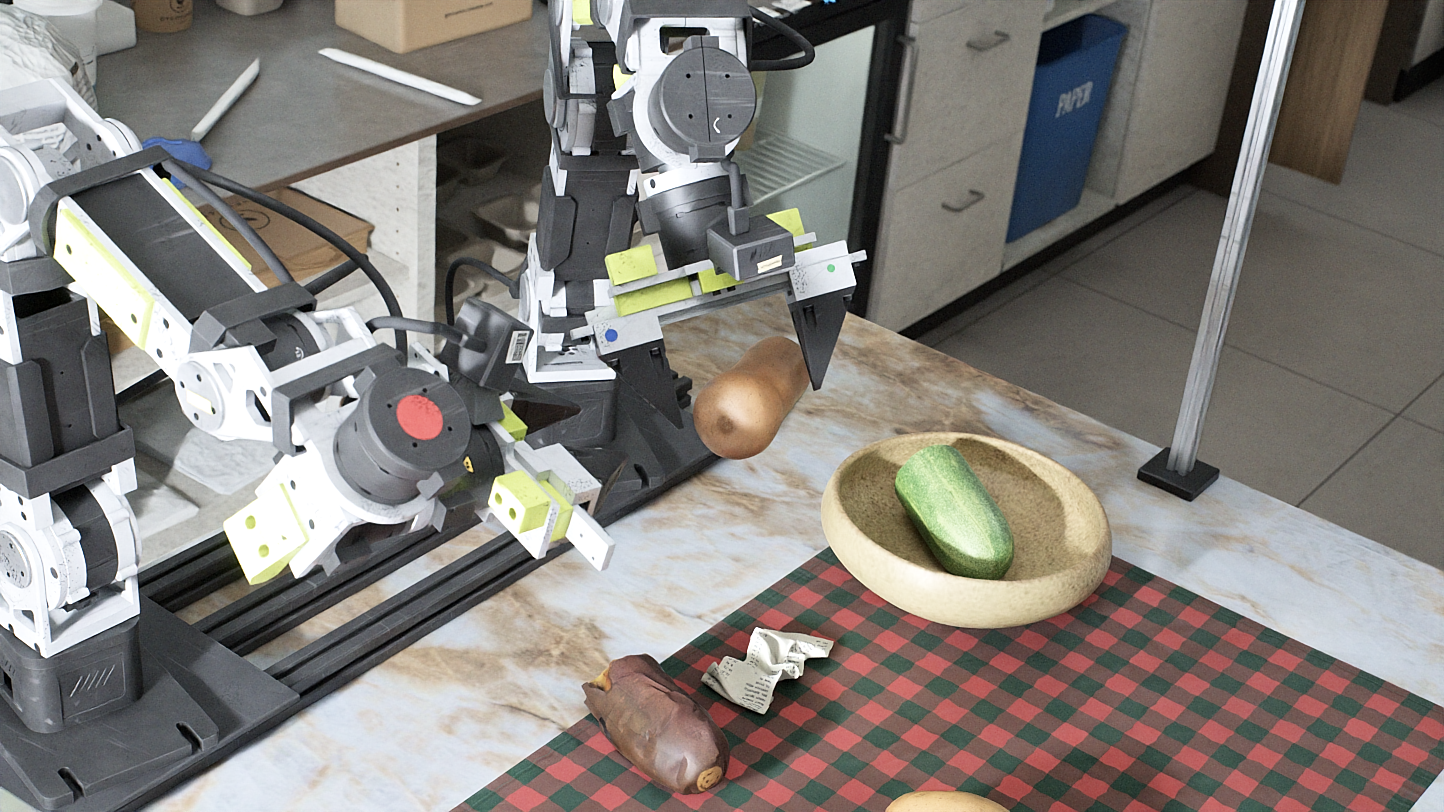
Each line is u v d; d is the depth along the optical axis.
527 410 1.263
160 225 1.187
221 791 1.451
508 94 2.558
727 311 2.156
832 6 3.270
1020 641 1.711
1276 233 4.714
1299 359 4.186
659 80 1.253
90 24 2.307
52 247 1.193
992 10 3.679
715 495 1.851
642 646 1.649
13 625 1.391
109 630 1.414
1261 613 1.787
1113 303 4.310
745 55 1.311
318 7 2.740
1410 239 4.770
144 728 1.429
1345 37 4.589
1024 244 4.230
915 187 3.705
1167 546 1.862
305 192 2.772
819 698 1.616
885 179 3.651
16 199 1.179
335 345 1.161
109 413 1.340
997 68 3.782
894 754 1.568
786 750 1.557
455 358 1.181
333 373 1.107
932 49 3.559
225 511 2.627
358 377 1.087
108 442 1.342
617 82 1.387
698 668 1.631
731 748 1.552
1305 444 3.888
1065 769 1.575
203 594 1.635
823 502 1.746
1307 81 4.680
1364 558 1.882
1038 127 4.088
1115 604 1.773
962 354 4.041
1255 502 1.945
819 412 1.998
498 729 1.542
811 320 1.363
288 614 1.612
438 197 3.165
